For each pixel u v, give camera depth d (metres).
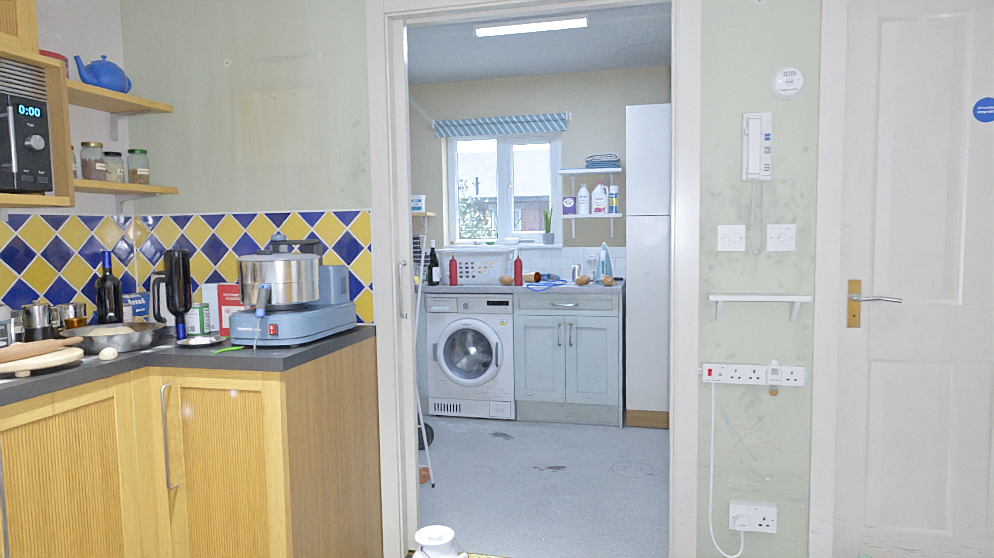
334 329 2.059
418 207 4.569
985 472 1.974
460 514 2.756
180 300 2.011
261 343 1.862
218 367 1.781
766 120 1.935
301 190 2.359
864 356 2.030
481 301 4.051
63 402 1.590
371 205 2.296
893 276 1.994
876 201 1.994
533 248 4.513
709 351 2.053
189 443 1.846
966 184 1.923
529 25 3.252
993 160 1.900
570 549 2.438
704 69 1.986
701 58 1.986
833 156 1.904
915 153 1.951
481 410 4.122
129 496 1.791
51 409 1.558
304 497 1.848
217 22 2.385
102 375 1.688
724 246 2.008
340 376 2.060
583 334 3.907
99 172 2.189
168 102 2.466
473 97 4.534
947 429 1.999
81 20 2.315
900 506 2.044
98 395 1.690
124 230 2.497
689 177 2.008
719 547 2.098
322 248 2.349
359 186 2.301
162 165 2.496
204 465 1.842
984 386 1.955
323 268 2.133
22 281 2.092
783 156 1.952
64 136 1.797
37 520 1.528
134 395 1.808
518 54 3.890
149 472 1.863
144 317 2.408
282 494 1.779
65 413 1.601
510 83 4.462
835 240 1.922
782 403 2.013
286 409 1.755
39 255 2.151
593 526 2.624
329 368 1.989
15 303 2.070
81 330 1.954
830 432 1.971
